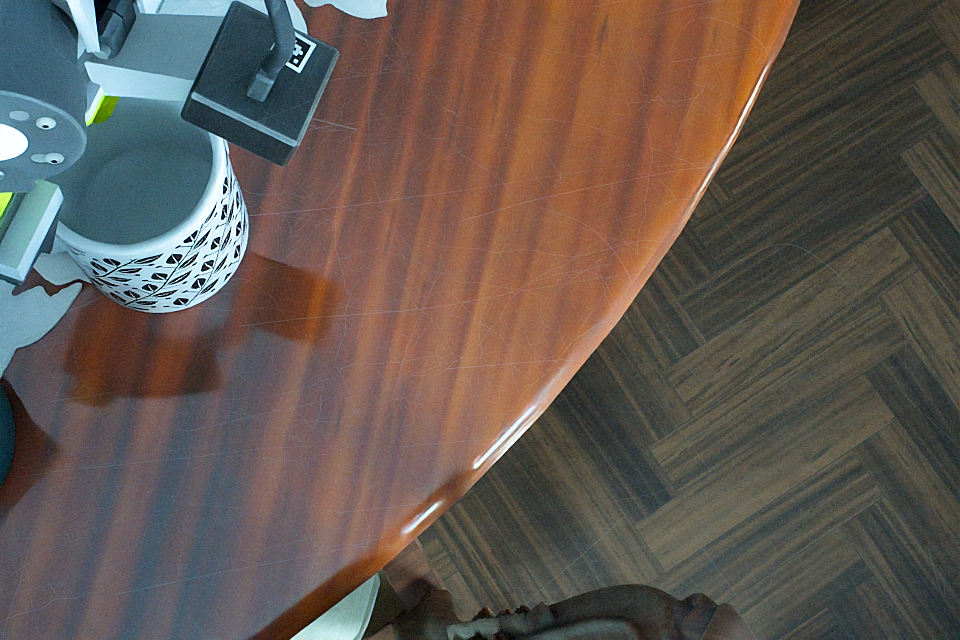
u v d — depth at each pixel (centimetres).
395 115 84.7
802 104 168.2
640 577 157.2
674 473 159.5
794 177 166.4
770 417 160.8
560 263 82.9
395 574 112.5
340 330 82.1
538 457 159.8
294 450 80.7
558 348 82.0
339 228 83.3
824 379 161.7
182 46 63.9
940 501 159.0
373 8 85.9
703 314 163.1
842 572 157.4
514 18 85.9
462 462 80.7
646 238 83.3
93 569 79.4
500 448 81.4
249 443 80.8
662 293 163.6
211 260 78.4
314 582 79.3
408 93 85.0
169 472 80.5
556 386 82.1
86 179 81.7
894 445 160.2
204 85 62.6
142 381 81.5
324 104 84.8
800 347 162.4
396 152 84.2
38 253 69.7
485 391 81.4
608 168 84.1
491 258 83.0
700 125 84.6
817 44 169.7
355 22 85.9
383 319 82.2
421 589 112.3
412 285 82.6
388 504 80.1
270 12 58.6
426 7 86.1
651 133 84.5
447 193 83.8
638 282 83.3
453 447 80.8
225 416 81.1
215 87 62.7
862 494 159.1
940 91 168.5
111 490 80.3
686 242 164.8
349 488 80.3
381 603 114.1
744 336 162.6
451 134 84.5
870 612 156.6
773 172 166.5
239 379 81.5
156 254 73.8
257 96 62.6
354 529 79.9
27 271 68.3
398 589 112.3
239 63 63.2
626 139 84.4
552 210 83.6
